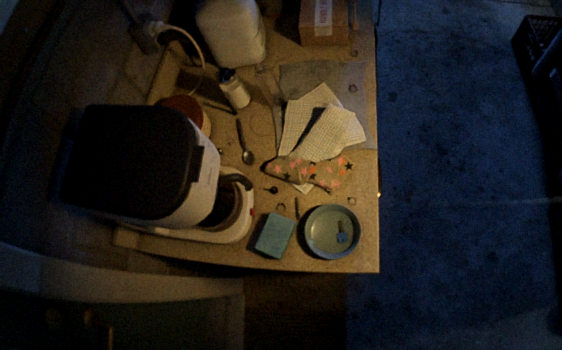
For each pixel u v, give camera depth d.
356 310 1.345
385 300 1.372
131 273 0.596
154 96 0.756
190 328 0.951
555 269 1.430
